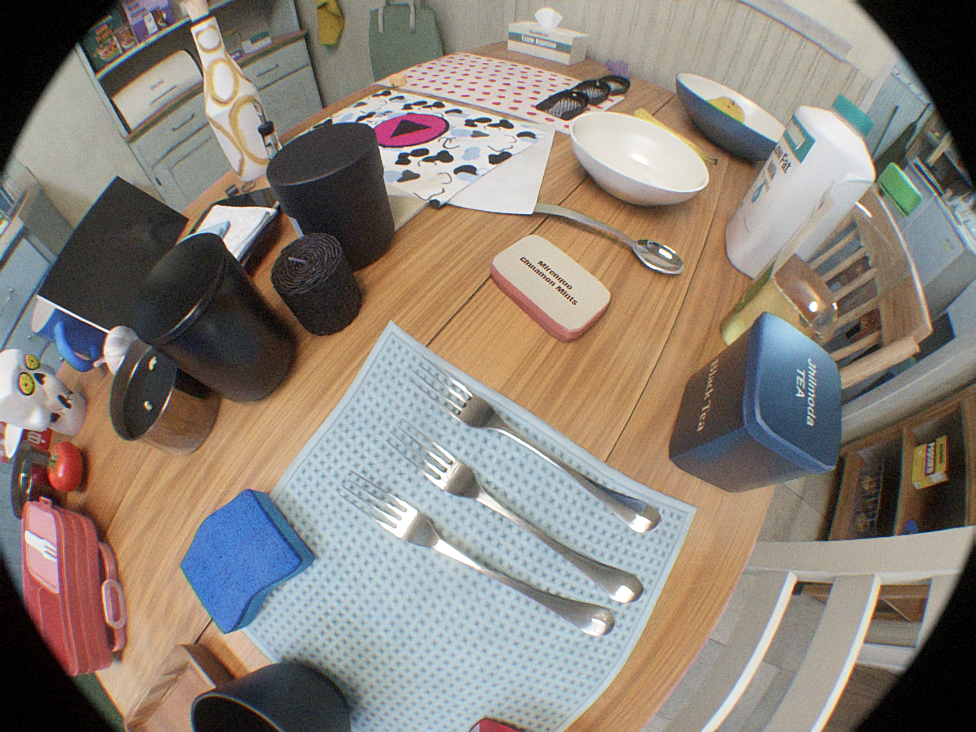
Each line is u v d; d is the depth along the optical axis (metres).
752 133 0.352
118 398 0.187
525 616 0.190
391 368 0.261
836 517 0.725
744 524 0.211
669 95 0.550
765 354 0.156
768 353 0.156
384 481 0.227
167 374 0.208
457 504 0.222
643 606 0.189
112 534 0.179
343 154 0.212
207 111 0.262
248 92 0.275
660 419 0.249
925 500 0.434
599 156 0.375
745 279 0.316
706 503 0.221
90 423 0.223
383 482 0.226
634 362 0.269
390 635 0.181
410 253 0.311
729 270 0.319
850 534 0.685
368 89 0.497
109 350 0.206
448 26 0.724
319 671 0.163
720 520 0.214
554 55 0.573
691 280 0.312
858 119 0.118
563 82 0.512
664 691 0.157
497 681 0.169
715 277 0.313
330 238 0.239
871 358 0.242
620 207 0.349
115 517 0.187
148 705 0.094
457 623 0.187
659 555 0.205
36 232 0.357
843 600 0.139
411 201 0.335
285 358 0.243
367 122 0.424
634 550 0.208
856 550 0.156
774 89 0.405
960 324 0.595
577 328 0.255
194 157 0.912
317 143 0.222
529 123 0.421
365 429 0.241
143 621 0.149
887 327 0.229
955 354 0.350
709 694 0.195
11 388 0.111
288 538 0.188
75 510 0.177
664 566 0.201
